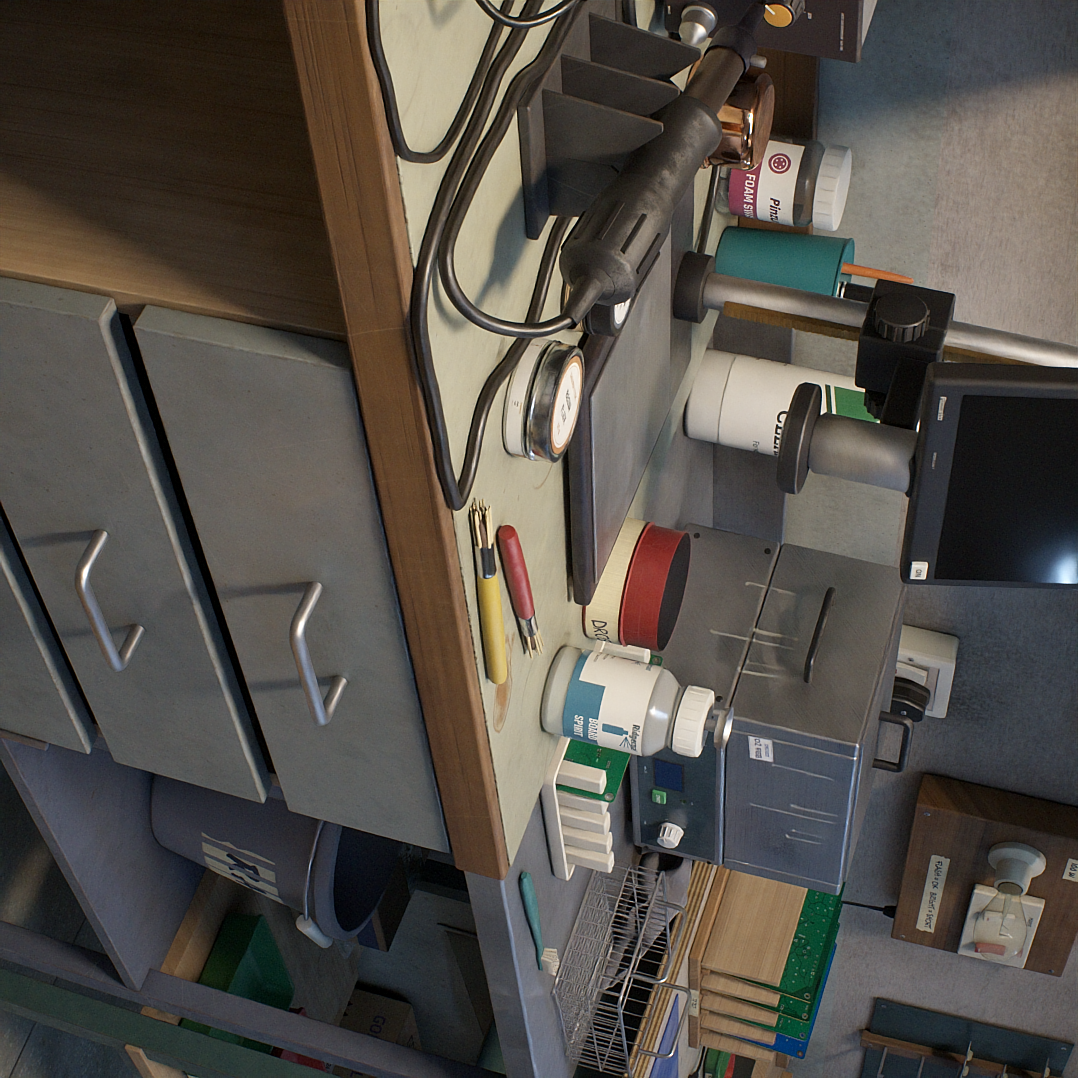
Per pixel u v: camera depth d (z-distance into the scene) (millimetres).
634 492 1384
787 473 1272
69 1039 2575
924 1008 2711
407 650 1157
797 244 1567
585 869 1726
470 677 1154
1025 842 2201
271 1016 1923
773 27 1203
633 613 1382
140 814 1865
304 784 1336
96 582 1213
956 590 1964
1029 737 2121
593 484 1263
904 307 1310
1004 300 1640
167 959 2082
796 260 1559
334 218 880
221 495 1091
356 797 1326
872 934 2585
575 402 1136
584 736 1334
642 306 1284
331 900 1812
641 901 1947
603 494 1293
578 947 1748
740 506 1938
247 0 1145
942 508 1274
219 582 1164
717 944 2071
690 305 1380
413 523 1047
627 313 1194
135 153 1070
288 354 977
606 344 1223
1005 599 1950
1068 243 1568
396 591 1112
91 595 1158
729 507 1945
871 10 1216
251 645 1211
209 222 1032
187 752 1357
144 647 1258
